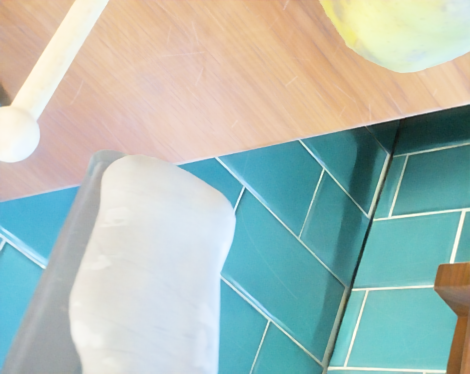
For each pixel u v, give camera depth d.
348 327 0.916
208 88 0.318
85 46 0.323
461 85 0.269
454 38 0.188
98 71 0.334
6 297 0.621
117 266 0.053
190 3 0.281
